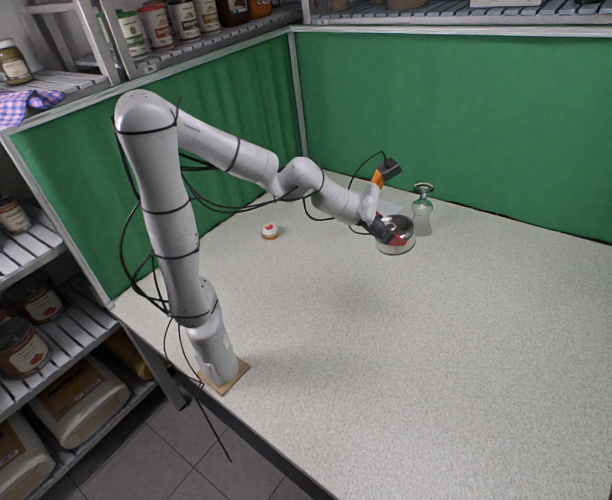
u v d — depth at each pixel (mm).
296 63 1667
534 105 1206
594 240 1827
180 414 1772
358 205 858
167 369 1688
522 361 996
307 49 1620
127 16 1203
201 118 1424
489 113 1294
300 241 1504
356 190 1743
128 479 1575
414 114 1479
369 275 1312
